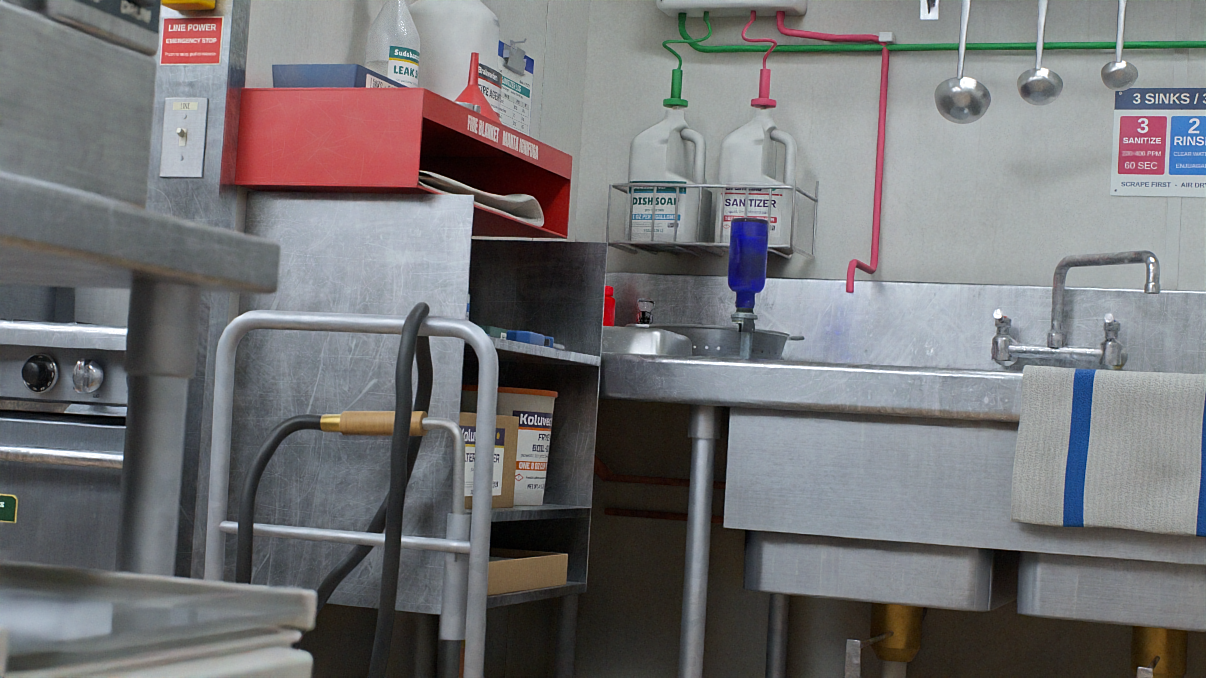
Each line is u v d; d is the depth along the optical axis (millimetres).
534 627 3960
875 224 3846
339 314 2524
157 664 1099
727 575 3926
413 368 2686
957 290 3741
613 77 4087
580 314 3214
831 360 3814
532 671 3959
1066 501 2946
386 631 2412
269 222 2778
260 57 2818
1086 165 3744
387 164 2679
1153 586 2977
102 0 1377
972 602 3069
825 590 3148
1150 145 3704
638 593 3987
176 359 1362
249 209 2791
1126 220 3712
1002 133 3803
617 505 4016
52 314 4204
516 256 3260
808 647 3860
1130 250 3705
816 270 3909
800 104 3945
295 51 2915
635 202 3869
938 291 3753
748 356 3474
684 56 4037
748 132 3813
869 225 3879
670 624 3959
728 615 3919
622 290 3971
